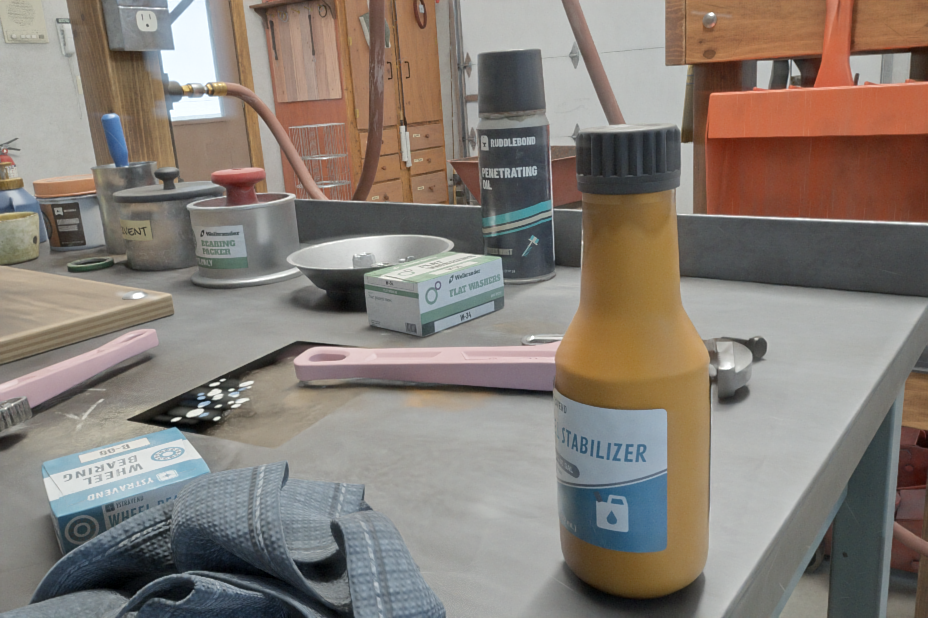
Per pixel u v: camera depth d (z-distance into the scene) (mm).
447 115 7063
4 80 4886
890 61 4838
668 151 244
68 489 333
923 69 3140
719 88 1449
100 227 1075
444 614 217
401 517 340
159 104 1286
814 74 2152
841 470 393
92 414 481
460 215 841
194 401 491
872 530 617
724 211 1456
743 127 1325
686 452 257
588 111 6172
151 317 681
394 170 6464
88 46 1232
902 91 1180
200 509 228
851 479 617
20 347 598
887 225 600
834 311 579
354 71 6000
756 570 290
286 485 265
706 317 586
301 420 450
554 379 284
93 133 1285
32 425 471
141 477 339
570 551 280
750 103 1312
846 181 1326
